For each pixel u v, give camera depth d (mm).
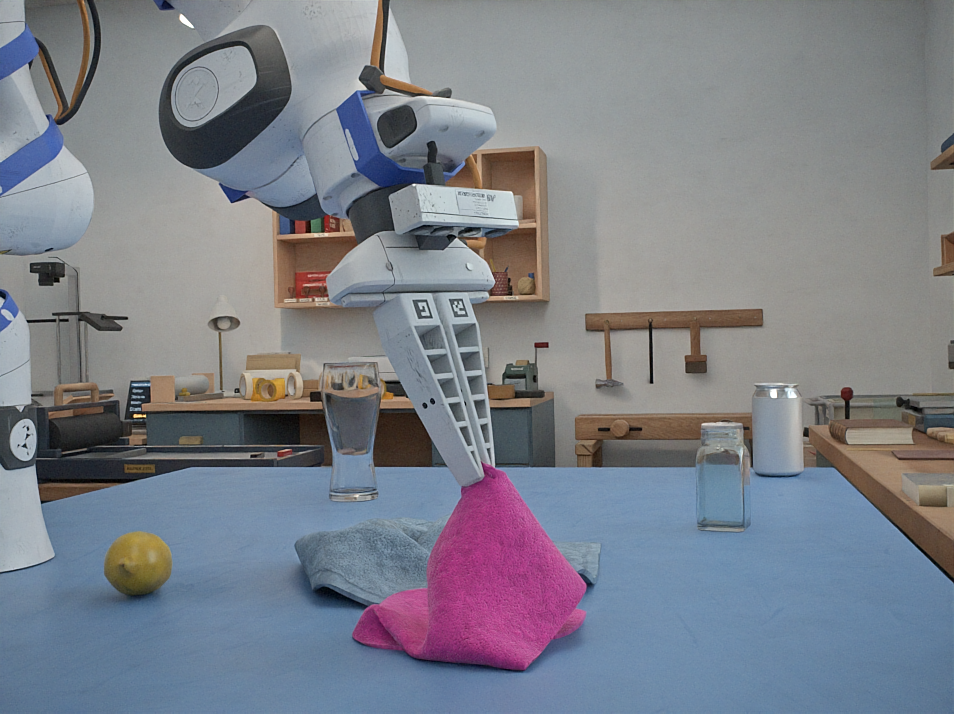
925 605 739
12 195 953
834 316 4352
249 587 845
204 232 4908
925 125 4273
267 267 4848
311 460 2811
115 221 4998
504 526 663
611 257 4533
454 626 622
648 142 4495
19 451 949
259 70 711
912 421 2263
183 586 854
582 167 4553
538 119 4588
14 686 604
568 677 597
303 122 722
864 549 941
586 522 1117
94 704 570
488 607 636
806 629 685
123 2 4976
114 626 733
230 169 747
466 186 4648
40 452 2689
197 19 876
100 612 774
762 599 767
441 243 702
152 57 4950
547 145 4582
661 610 742
